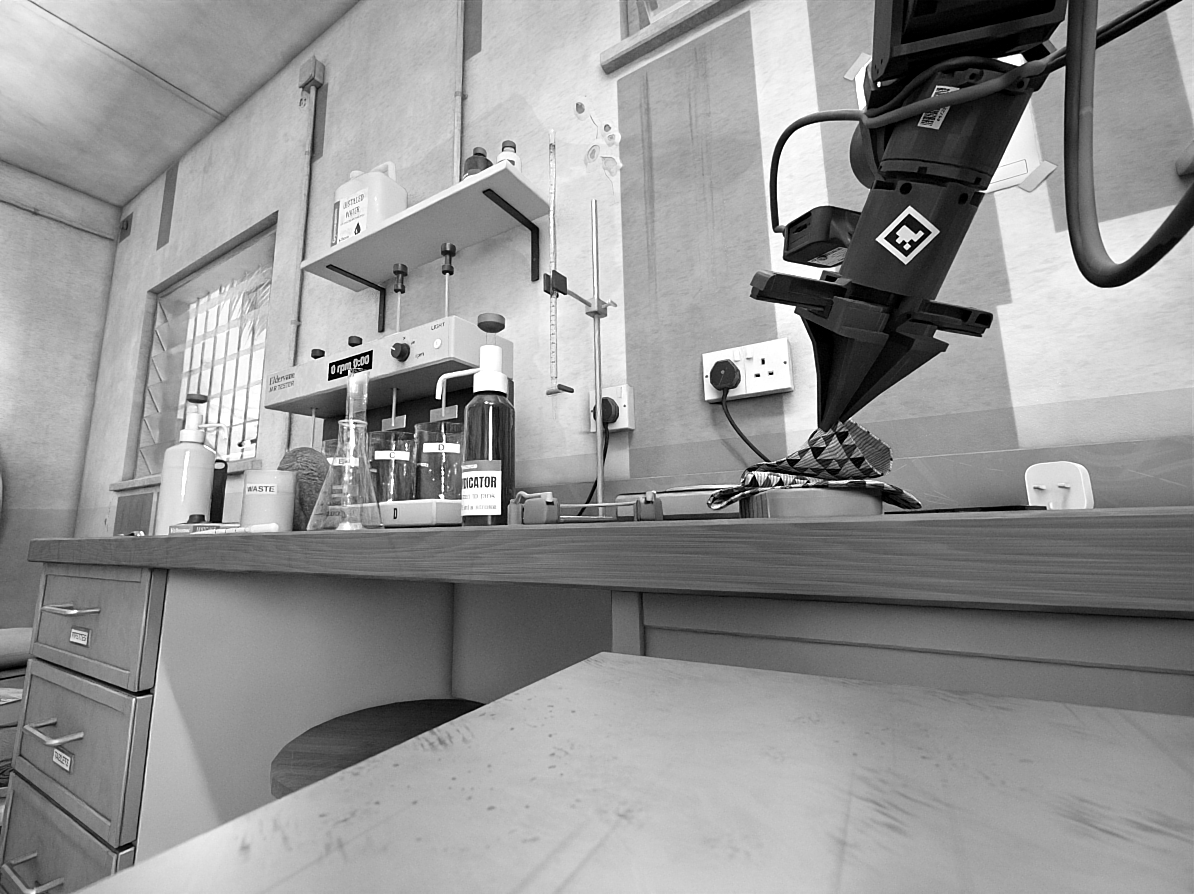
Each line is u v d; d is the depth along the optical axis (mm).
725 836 84
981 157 259
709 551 271
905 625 239
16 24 1846
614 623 316
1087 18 208
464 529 366
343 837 86
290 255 1805
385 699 953
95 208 2791
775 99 938
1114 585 191
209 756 712
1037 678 216
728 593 265
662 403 975
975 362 728
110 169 2580
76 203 2726
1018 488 671
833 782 100
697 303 965
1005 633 220
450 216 1147
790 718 134
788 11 948
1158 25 673
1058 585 199
